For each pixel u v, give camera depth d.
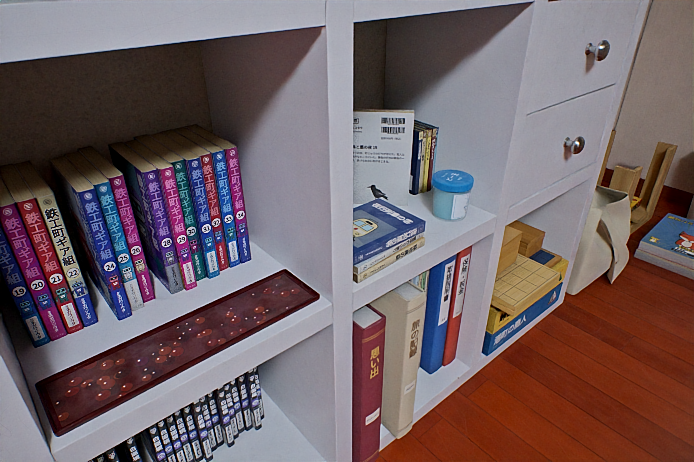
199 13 0.382
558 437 0.931
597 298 1.301
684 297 1.303
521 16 0.695
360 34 0.865
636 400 1.007
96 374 0.527
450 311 0.966
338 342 0.680
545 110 0.818
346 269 0.628
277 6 0.423
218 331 0.586
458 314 0.984
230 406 0.847
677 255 1.385
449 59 0.815
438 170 0.918
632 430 0.944
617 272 1.366
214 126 0.738
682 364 1.093
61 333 0.581
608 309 1.261
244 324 0.596
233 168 0.645
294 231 0.653
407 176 0.849
